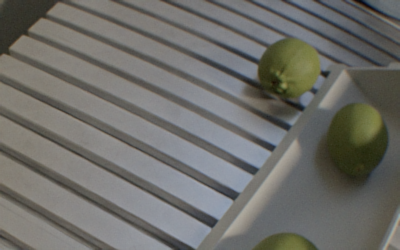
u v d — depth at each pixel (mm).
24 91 476
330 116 433
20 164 423
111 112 449
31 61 489
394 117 441
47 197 406
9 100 457
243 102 459
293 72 411
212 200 403
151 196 405
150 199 404
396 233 386
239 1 536
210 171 417
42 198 405
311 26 519
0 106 455
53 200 404
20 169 419
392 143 417
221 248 364
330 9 547
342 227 377
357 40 511
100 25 509
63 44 495
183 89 464
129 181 427
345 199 396
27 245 385
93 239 390
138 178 416
